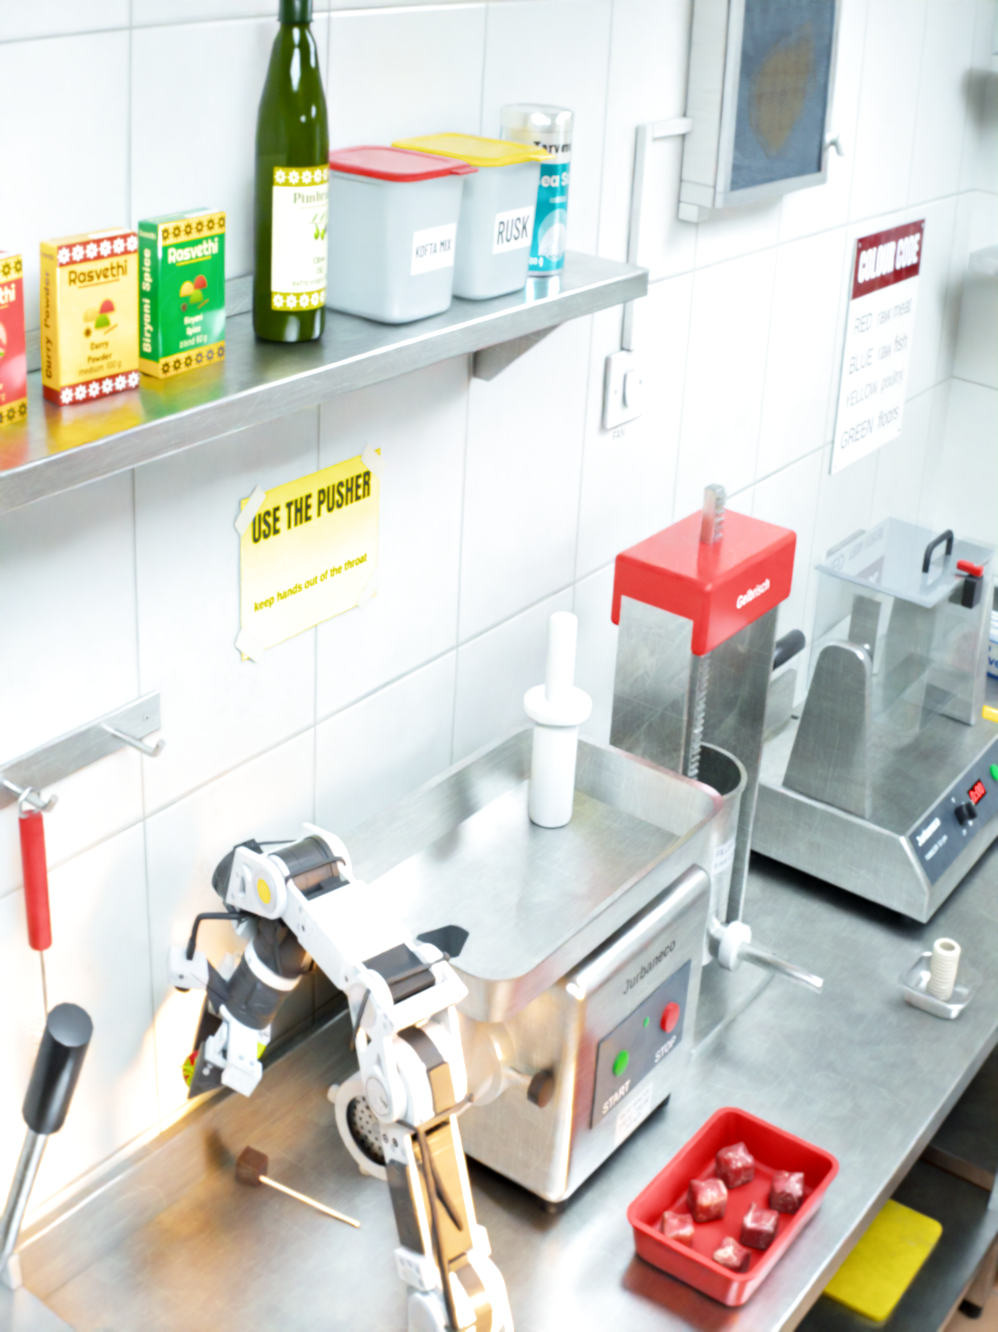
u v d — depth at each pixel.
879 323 2.767
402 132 1.640
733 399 2.394
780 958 2.063
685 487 2.338
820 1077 2.003
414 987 1.398
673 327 2.195
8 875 1.452
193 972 1.525
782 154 2.200
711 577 1.863
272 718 1.711
